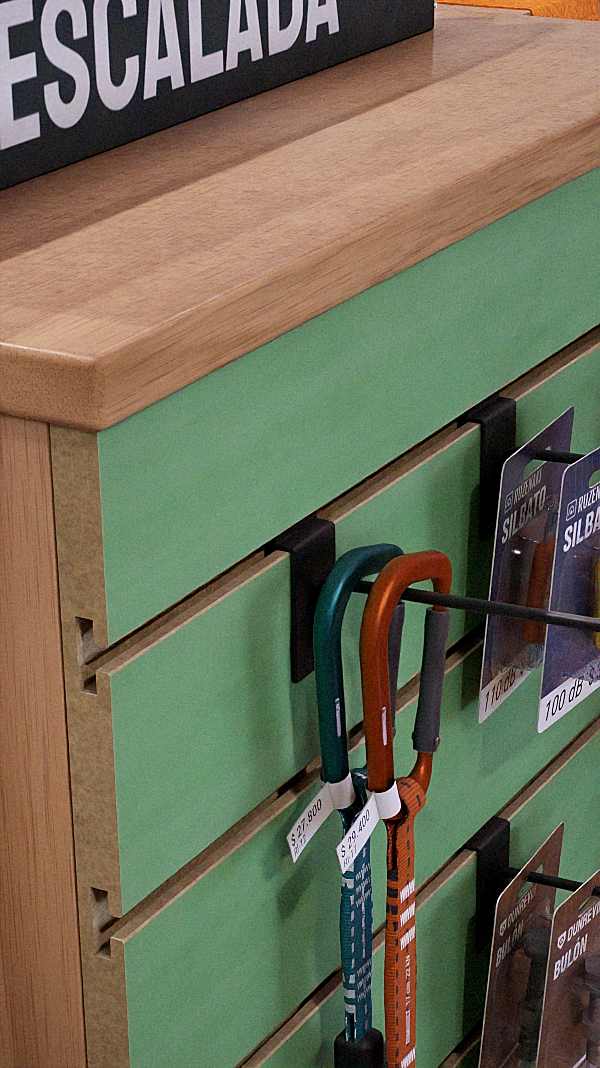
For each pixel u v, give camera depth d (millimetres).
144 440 791
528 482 1018
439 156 982
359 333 907
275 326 839
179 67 1035
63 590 795
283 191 934
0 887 856
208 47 1052
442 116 1048
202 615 842
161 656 823
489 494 1028
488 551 1043
